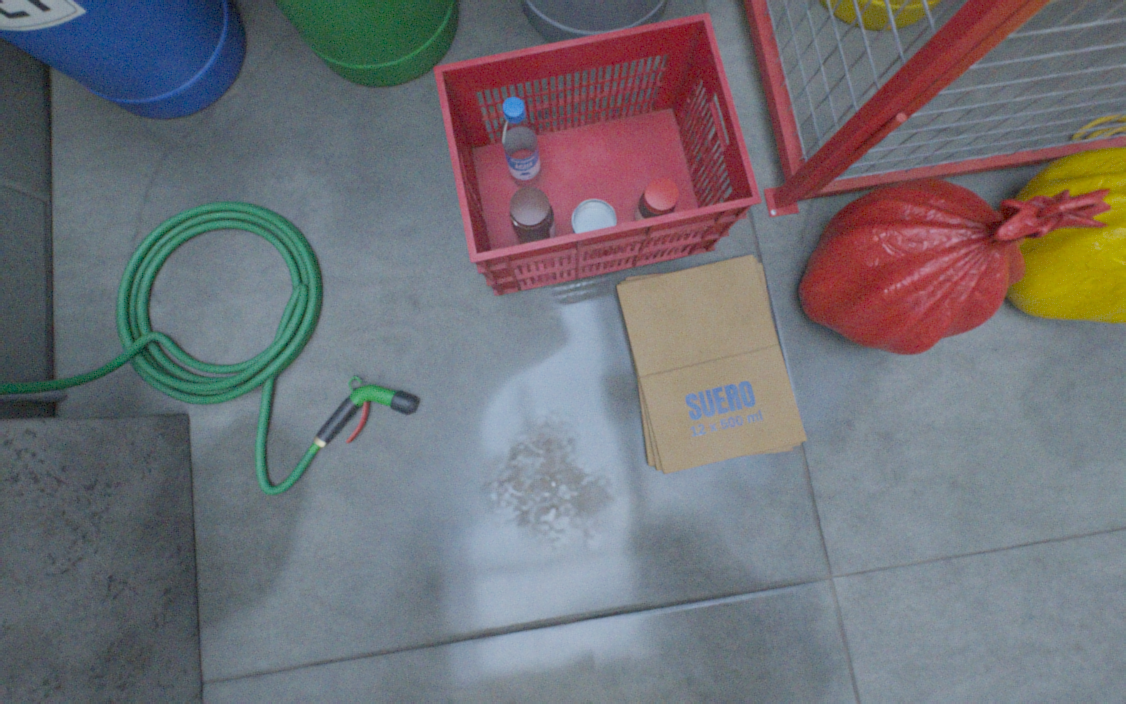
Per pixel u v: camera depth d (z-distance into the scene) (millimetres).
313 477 893
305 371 920
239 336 930
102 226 962
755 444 865
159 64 865
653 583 864
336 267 948
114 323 935
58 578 643
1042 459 890
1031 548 870
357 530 879
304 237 946
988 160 913
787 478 888
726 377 882
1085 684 839
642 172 954
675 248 889
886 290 706
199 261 951
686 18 746
